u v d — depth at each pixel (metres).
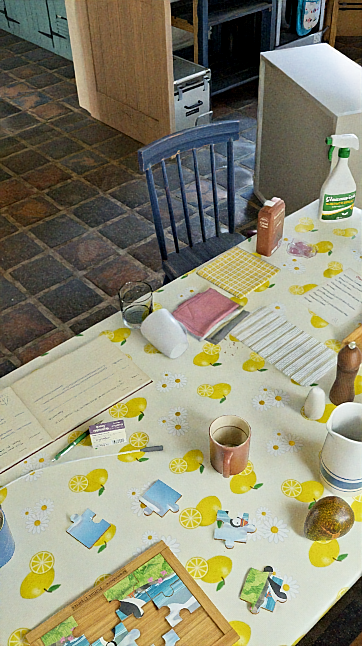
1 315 2.784
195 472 1.256
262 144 3.252
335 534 1.099
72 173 3.709
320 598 1.062
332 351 1.488
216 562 1.115
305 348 1.498
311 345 1.505
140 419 1.359
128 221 3.308
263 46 4.277
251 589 1.072
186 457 1.283
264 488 1.224
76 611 1.049
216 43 4.602
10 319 2.759
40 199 3.498
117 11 3.533
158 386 1.429
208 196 3.470
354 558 1.113
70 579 1.099
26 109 4.406
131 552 1.133
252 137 3.982
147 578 1.087
